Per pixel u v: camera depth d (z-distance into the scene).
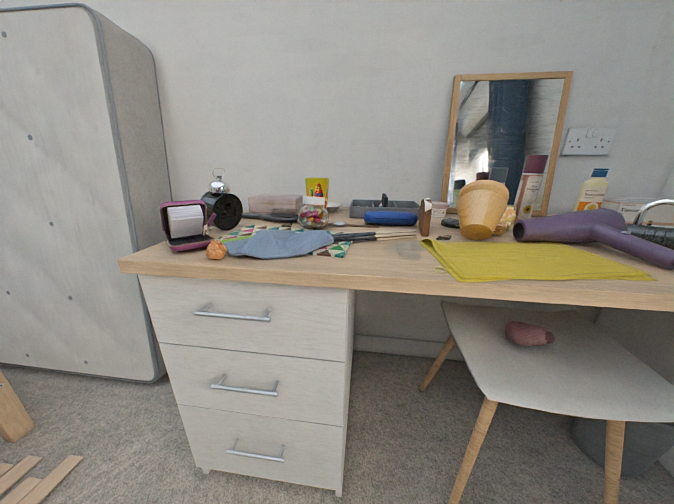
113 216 0.879
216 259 0.472
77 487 0.743
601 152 0.857
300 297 0.477
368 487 0.749
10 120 0.845
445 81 0.851
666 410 0.508
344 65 0.872
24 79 0.797
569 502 0.720
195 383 0.605
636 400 0.523
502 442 0.873
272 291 0.481
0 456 0.818
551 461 0.819
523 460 0.821
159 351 1.025
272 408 0.601
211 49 0.908
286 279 0.432
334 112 0.928
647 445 0.705
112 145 0.816
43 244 0.945
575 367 0.613
